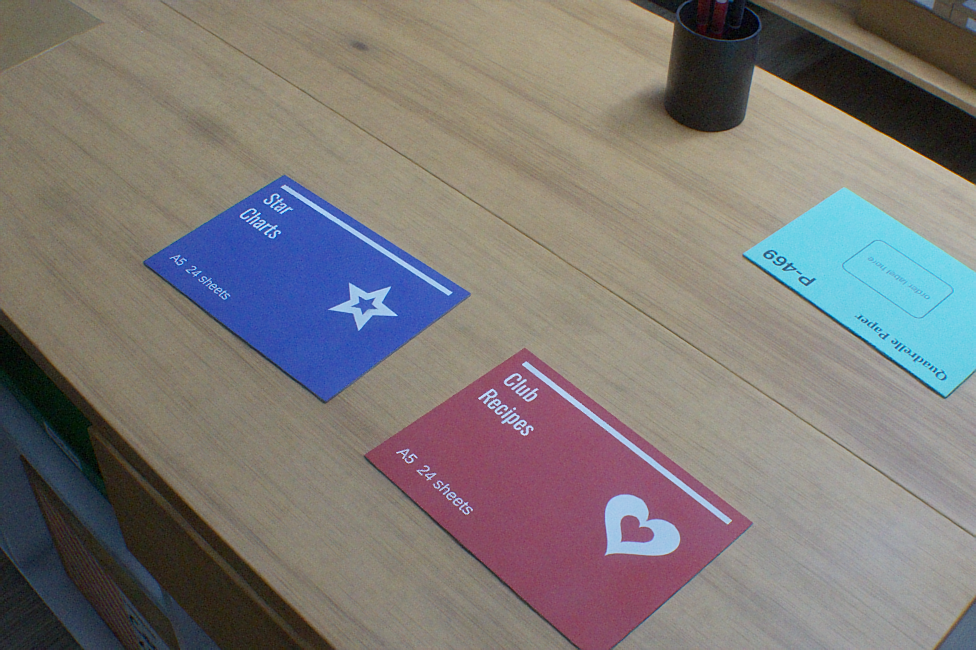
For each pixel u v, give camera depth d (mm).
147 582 1141
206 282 919
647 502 788
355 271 933
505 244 964
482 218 985
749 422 842
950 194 1034
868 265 958
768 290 937
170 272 926
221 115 1076
